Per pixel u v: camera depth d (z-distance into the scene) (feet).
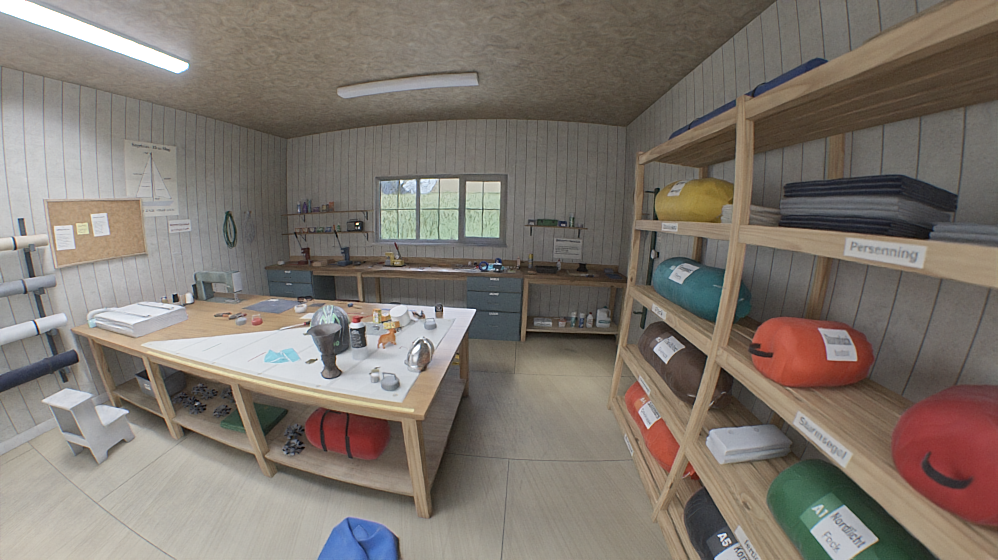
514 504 5.060
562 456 6.372
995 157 1.018
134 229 6.520
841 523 1.574
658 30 5.098
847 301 2.835
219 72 5.890
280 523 3.963
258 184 12.187
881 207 1.543
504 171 13.336
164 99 6.342
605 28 5.400
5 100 2.478
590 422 7.595
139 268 6.844
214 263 10.133
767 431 3.459
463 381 8.516
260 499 4.329
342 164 13.770
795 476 2.274
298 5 4.208
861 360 2.035
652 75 7.246
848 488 1.801
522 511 4.897
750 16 3.830
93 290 5.337
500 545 4.179
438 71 8.027
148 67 4.559
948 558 0.604
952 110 1.298
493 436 7.071
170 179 7.620
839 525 1.576
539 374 10.252
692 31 4.834
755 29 3.905
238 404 4.454
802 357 2.226
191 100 6.974
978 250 0.735
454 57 7.187
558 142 12.825
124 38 3.266
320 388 4.164
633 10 4.601
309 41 5.561
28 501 2.233
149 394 5.587
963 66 0.832
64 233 4.395
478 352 11.876
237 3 3.663
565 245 13.876
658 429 5.545
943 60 0.893
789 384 2.364
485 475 5.794
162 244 7.663
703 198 4.507
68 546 2.046
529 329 12.952
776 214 3.300
